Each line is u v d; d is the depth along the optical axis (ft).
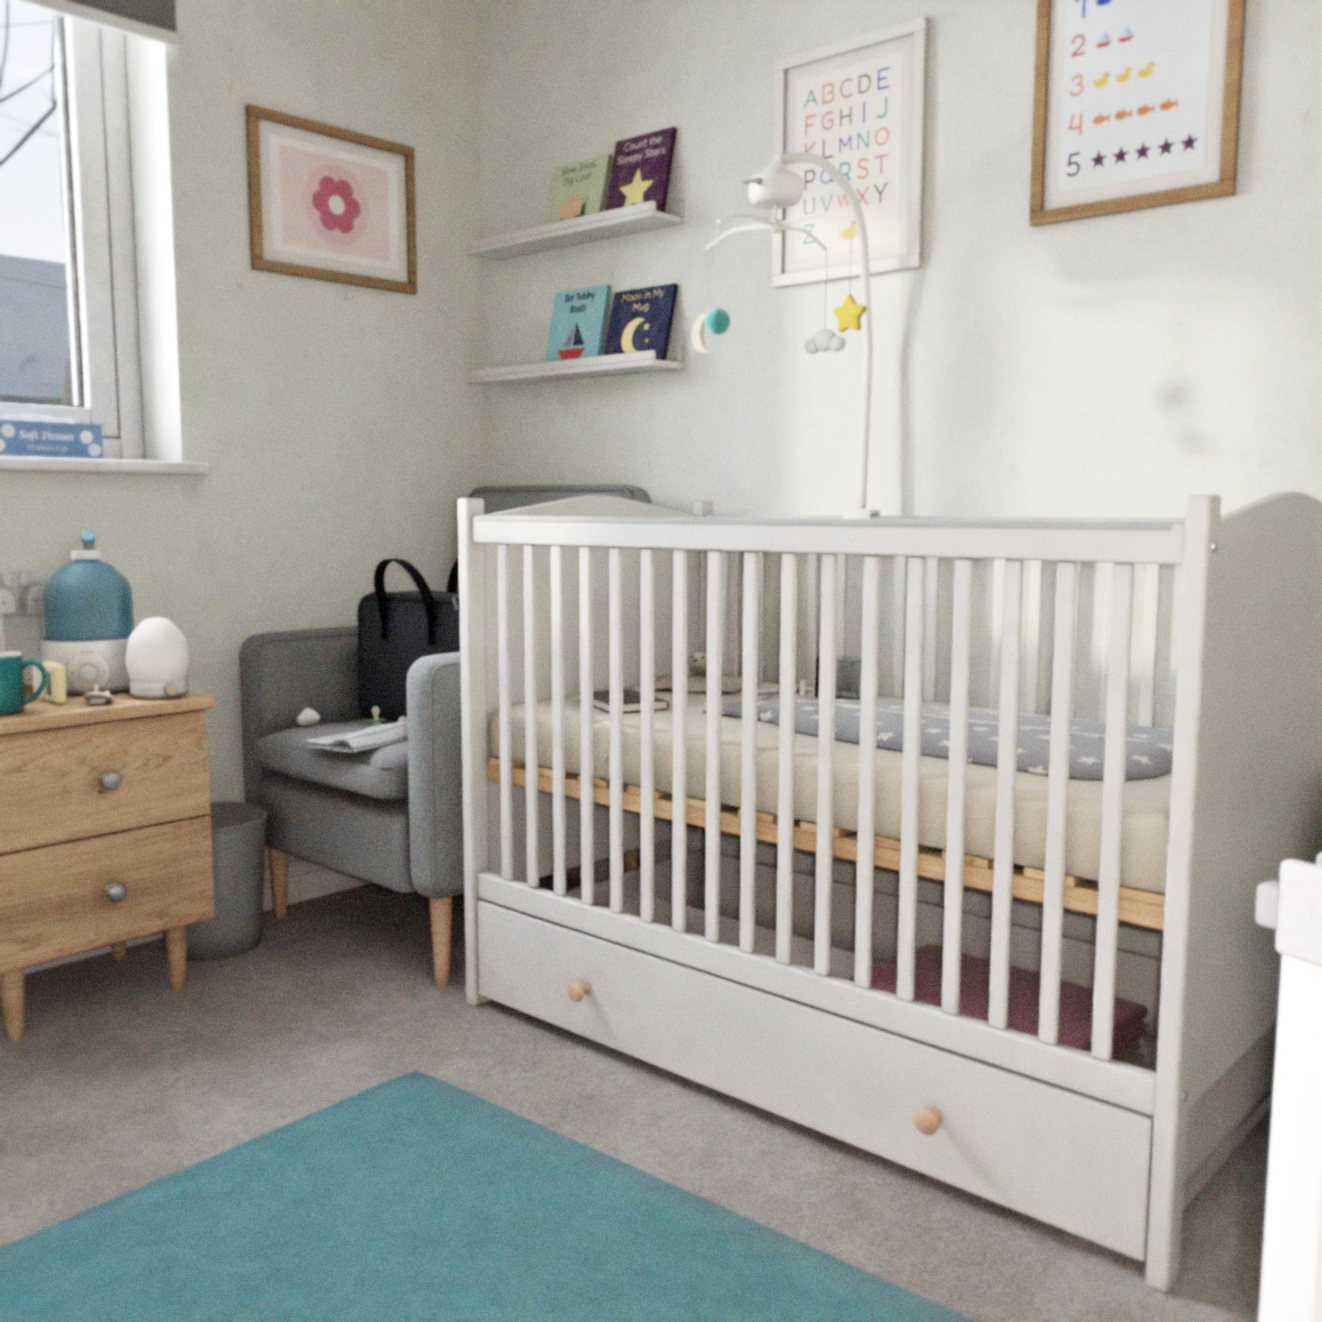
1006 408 7.163
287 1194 5.241
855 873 8.145
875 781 5.446
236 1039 6.841
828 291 7.897
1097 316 6.766
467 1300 4.542
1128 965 6.649
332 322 9.097
